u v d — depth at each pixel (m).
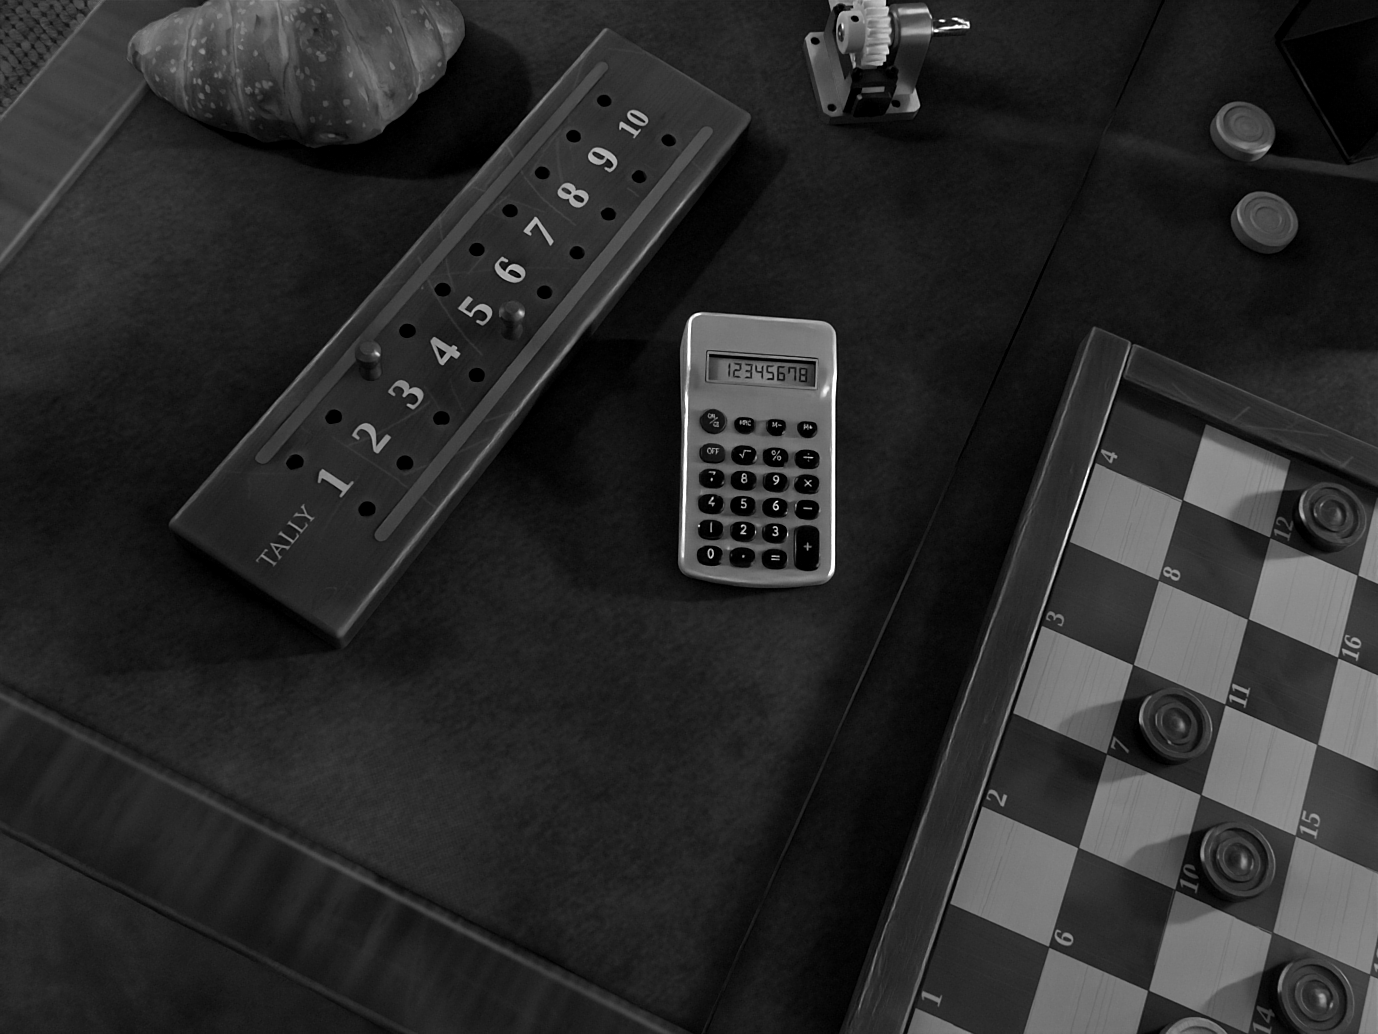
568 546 0.602
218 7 0.629
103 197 0.631
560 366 0.620
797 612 0.605
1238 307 0.692
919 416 0.647
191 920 0.531
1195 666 0.609
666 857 0.562
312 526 0.572
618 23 0.702
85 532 0.577
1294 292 0.699
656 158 0.656
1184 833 0.582
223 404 0.604
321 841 0.546
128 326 0.611
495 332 0.614
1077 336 0.673
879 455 0.637
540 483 0.611
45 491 0.581
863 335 0.658
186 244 0.629
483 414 0.599
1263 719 0.605
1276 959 0.569
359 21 0.624
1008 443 0.648
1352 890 0.583
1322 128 0.739
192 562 0.578
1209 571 0.626
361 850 0.547
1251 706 0.606
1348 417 0.678
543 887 0.551
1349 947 0.575
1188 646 0.612
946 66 0.720
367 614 0.573
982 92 0.717
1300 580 0.631
